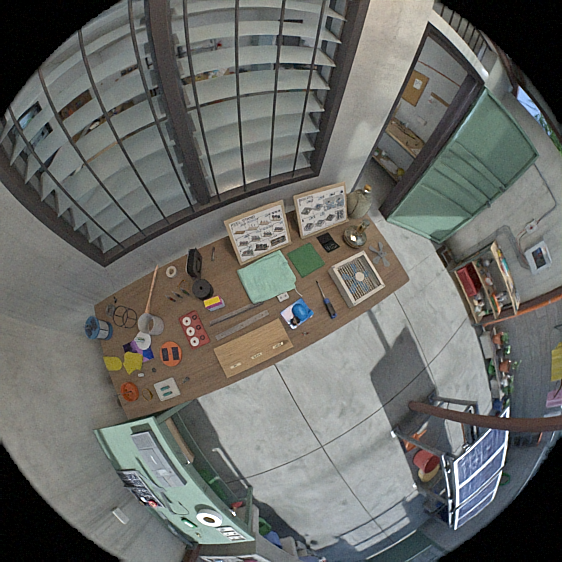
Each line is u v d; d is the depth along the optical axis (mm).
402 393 1585
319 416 1501
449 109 761
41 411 318
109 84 1890
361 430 1457
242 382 1565
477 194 1237
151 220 776
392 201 1985
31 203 228
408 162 2197
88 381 903
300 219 992
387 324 1811
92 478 336
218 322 881
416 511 889
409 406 1524
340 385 1604
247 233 913
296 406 1524
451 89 864
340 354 1696
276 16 1577
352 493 1175
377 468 1290
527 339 1039
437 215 1823
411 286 1967
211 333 876
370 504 1084
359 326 1789
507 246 1246
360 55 330
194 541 390
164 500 539
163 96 327
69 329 884
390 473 1251
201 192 738
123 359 783
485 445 531
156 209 731
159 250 882
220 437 1373
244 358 834
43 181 257
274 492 1186
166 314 884
